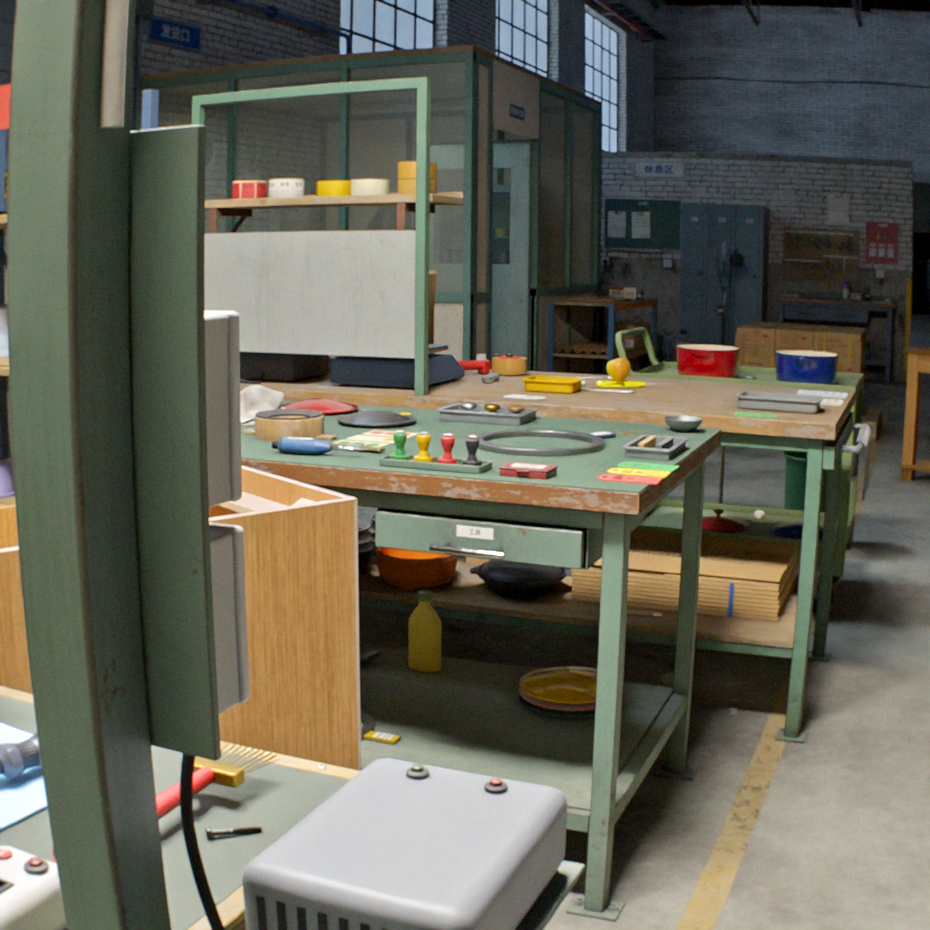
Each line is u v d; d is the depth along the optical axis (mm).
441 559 3437
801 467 4892
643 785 2784
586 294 9724
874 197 12056
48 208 460
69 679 496
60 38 445
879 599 4300
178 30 8485
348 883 569
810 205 12342
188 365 493
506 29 15350
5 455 3380
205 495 503
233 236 3423
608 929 2140
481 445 2398
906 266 12051
